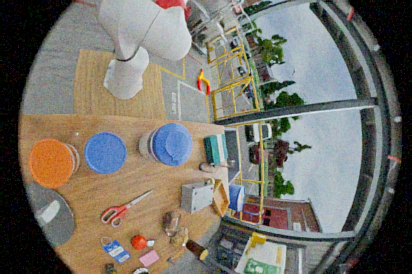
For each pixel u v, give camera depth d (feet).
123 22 0.261
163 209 1.113
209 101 7.332
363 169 2.219
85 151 0.394
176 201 1.312
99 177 0.596
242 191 5.421
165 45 0.538
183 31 0.530
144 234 0.803
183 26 0.511
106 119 0.702
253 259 3.480
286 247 3.595
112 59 0.865
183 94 5.152
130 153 0.898
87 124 0.544
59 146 0.238
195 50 6.273
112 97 0.961
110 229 0.525
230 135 5.405
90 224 0.384
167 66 4.247
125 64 0.599
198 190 1.365
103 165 0.496
